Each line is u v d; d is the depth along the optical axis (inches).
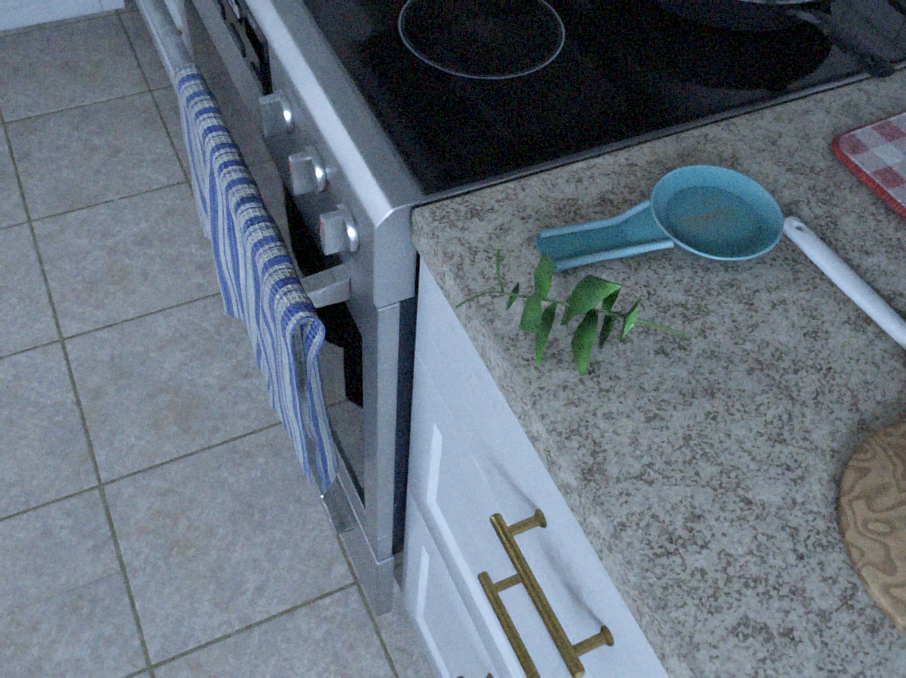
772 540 22.36
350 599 57.76
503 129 30.92
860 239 28.91
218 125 39.13
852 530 22.22
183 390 66.42
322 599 57.65
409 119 30.93
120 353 68.05
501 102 31.78
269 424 65.16
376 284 30.87
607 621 25.01
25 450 62.69
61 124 82.86
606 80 32.90
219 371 67.62
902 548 22.01
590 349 23.68
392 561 49.29
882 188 29.96
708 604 21.26
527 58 33.41
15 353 67.52
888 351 26.21
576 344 24.24
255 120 42.26
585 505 23.15
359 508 48.34
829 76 33.88
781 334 26.34
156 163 80.55
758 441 24.08
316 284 34.24
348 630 56.55
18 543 58.64
